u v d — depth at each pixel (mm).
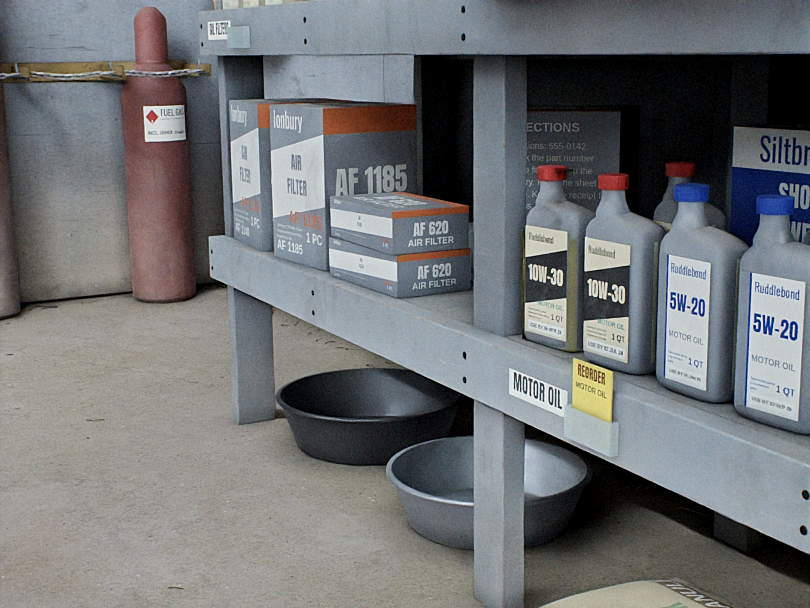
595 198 1932
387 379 2732
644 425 1371
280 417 2756
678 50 1255
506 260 1668
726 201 2073
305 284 2186
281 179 2298
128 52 4026
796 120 1916
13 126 3896
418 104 2789
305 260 2259
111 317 3817
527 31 1490
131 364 3241
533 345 1636
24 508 2229
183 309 3920
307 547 2036
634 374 1482
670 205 1621
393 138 2232
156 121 3890
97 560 1996
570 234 1556
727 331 1336
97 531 2117
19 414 2808
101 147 4039
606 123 1904
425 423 2415
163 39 3913
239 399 2691
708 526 2098
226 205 2619
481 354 1670
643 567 1939
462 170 2831
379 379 2735
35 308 3968
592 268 1506
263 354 2699
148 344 3459
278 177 2307
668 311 1389
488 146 1668
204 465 2445
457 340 1724
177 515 2184
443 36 1668
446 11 1654
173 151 3932
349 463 2428
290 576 1925
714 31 1206
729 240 1335
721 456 1264
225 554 2013
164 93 3883
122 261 4138
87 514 2195
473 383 1697
